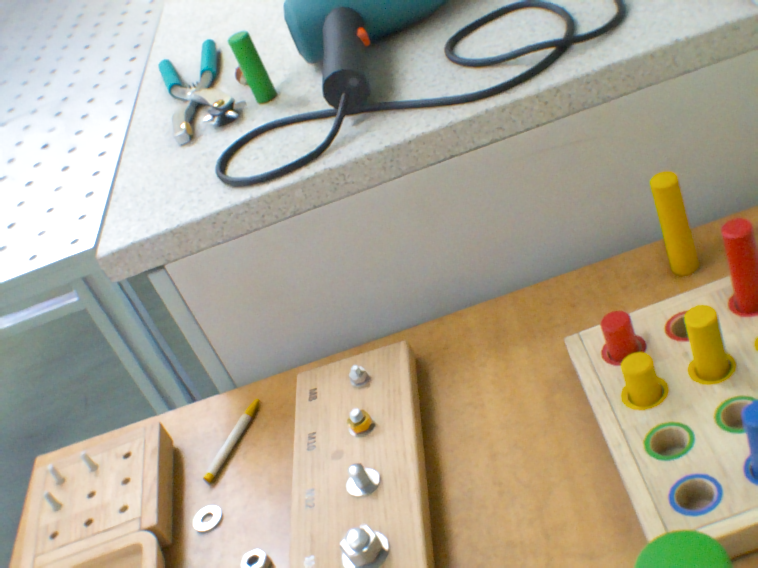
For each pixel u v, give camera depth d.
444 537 0.723
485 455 0.770
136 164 1.011
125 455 0.879
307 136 0.920
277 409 0.900
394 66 0.970
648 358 0.703
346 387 0.849
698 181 0.895
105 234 0.915
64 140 1.375
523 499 0.724
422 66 0.948
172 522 0.835
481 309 0.906
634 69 0.830
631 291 0.852
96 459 0.886
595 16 0.903
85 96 1.485
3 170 1.375
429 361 0.877
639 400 0.712
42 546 0.822
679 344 0.745
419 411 0.821
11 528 2.122
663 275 0.853
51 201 1.229
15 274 1.111
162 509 0.820
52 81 1.603
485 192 0.884
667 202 0.802
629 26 0.865
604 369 0.753
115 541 0.796
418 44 0.991
